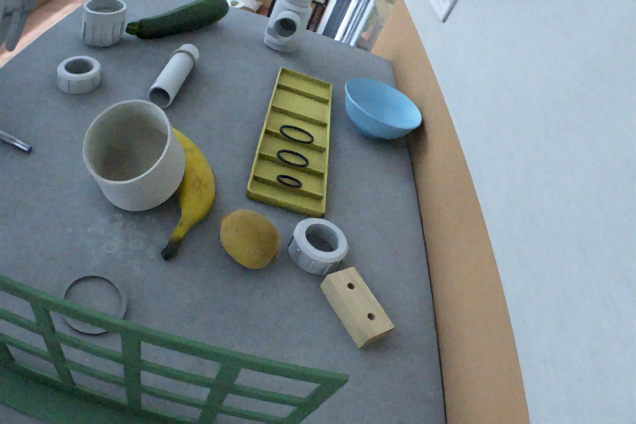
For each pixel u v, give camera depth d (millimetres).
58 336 189
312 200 481
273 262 388
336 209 490
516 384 291
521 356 297
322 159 536
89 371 218
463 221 441
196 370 310
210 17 651
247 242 365
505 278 347
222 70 603
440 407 363
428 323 427
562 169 310
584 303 253
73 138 413
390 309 422
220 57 627
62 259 322
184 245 383
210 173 414
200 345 182
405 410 350
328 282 396
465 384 352
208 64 602
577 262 270
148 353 303
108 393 269
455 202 468
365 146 598
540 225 321
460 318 394
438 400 368
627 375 198
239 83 594
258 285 385
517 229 350
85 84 458
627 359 202
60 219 345
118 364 287
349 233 472
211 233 404
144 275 347
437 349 408
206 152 475
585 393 224
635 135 238
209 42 649
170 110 501
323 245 446
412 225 521
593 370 225
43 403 238
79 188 376
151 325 320
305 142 528
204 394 300
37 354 211
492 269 369
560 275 284
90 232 351
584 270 261
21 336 264
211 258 385
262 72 638
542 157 339
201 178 401
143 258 357
